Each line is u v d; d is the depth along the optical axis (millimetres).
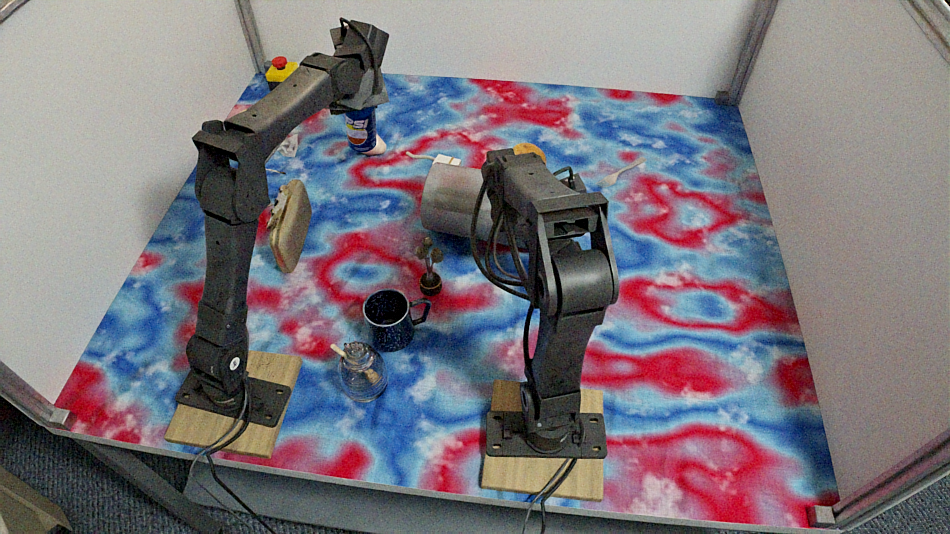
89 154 1011
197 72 1331
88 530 1561
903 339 747
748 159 1361
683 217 1241
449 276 1147
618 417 954
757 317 1074
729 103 1492
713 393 977
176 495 1319
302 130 1448
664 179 1318
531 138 1414
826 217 995
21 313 888
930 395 679
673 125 1445
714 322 1069
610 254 609
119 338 1063
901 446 723
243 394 936
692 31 1385
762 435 926
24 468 1672
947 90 687
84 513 1591
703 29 1376
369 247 1198
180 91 1272
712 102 1508
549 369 747
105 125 1044
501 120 1461
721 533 1545
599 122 1453
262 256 1187
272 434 924
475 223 844
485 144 1401
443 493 887
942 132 695
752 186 1302
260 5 1484
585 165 1350
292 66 1541
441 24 1468
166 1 1176
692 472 891
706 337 1049
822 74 1039
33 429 1756
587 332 685
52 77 901
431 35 1496
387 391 991
